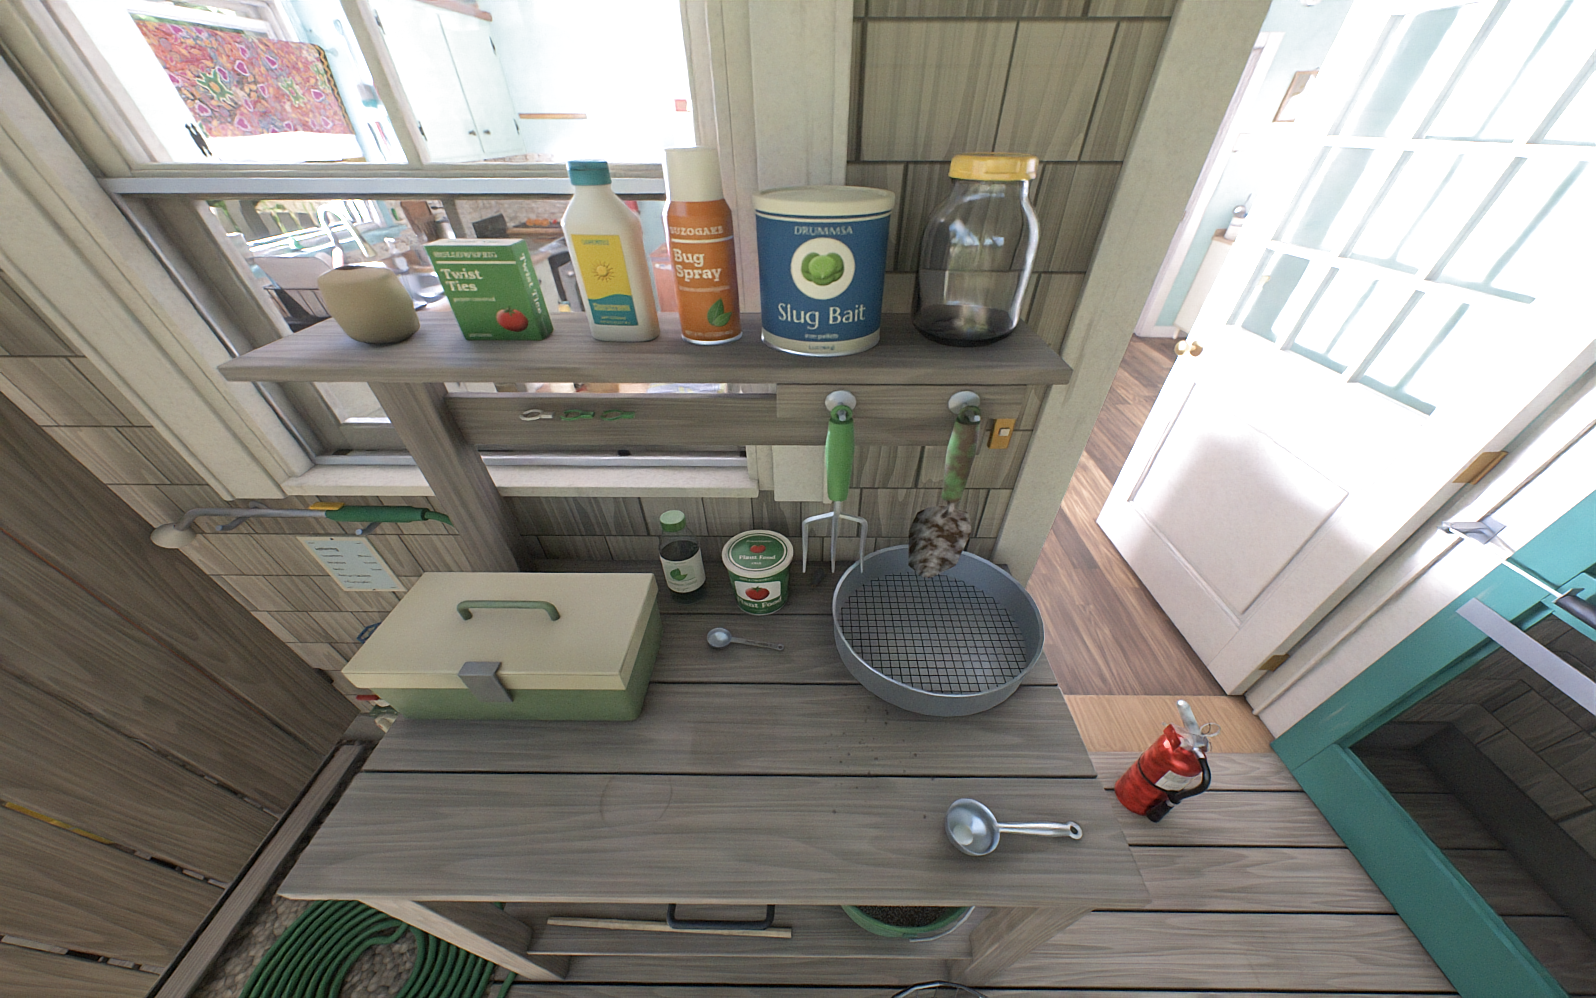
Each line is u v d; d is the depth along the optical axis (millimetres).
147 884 975
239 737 1131
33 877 832
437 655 693
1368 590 1320
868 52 550
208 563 1085
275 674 1207
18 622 814
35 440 831
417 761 723
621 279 546
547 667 678
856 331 549
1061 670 1781
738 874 615
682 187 489
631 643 717
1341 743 1366
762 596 891
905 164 615
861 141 601
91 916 899
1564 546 952
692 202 496
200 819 1060
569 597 776
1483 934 1075
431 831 652
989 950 890
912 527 655
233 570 1098
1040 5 525
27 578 823
